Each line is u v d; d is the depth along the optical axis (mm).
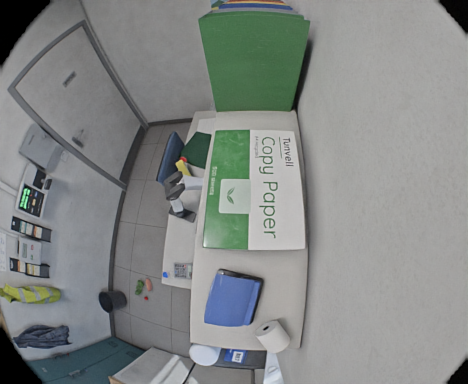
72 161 1030
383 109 128
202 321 314
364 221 177
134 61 1220
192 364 1115
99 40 771
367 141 170
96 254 1363
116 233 1754
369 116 158
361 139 183
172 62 1346
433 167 73
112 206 1702
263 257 365
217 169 384
